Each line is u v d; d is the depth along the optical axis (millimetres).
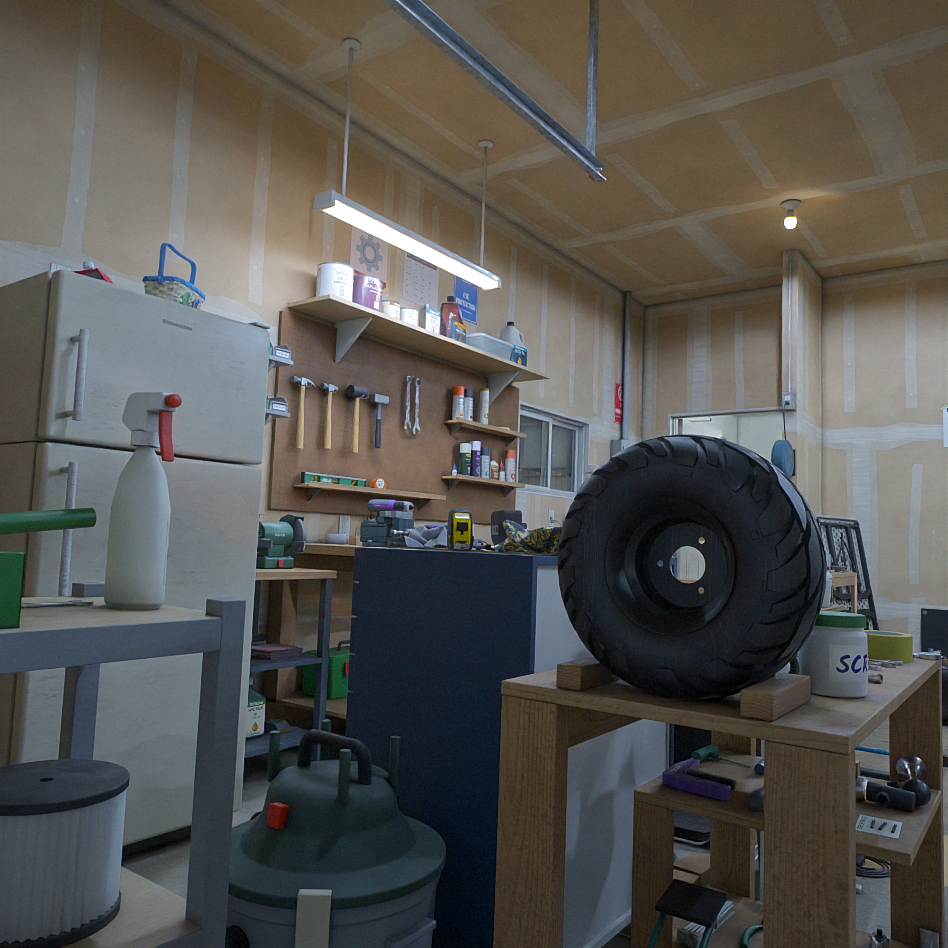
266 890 1167
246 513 2536
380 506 3832
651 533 1105
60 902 877
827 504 5883
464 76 3586
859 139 4000
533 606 1459
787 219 4729
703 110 3790
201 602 2395
